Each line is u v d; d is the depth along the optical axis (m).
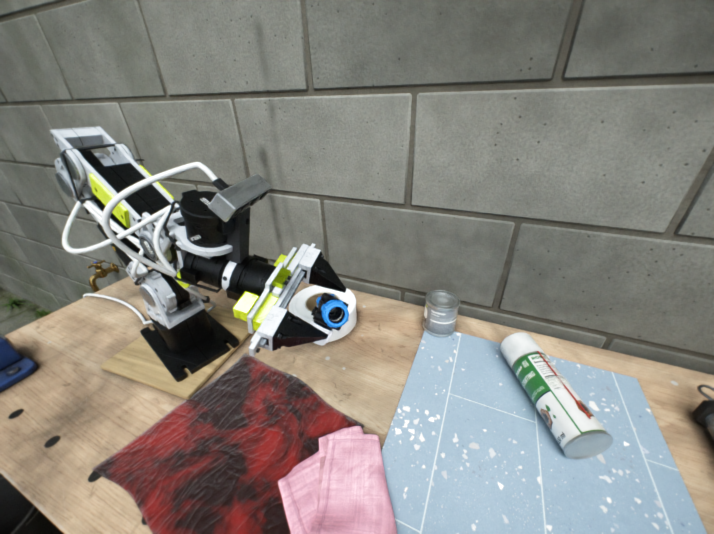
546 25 0.420
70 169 0.436
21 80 0.987
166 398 0.520
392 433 0.456
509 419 0.472
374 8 0.494
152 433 0.465
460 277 0.668
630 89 0.416
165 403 0.512
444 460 0.420
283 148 0.695
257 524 0.362
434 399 0.506
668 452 0.423
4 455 0.441
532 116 0.476
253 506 0.378
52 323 0.708
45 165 1.200
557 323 0.631
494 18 0.439
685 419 0.466
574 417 0.408
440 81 0.505
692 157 0.424
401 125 0.564
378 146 0.601
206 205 0.353
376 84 0.548
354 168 0.646
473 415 0.479
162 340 0.612
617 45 0.402
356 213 0.700
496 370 0.556
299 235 0.807
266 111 0.667
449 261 0.661
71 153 0.423
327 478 0.391
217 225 0.352
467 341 0.624
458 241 0.629
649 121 0.424
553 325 0.636
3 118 1.150
